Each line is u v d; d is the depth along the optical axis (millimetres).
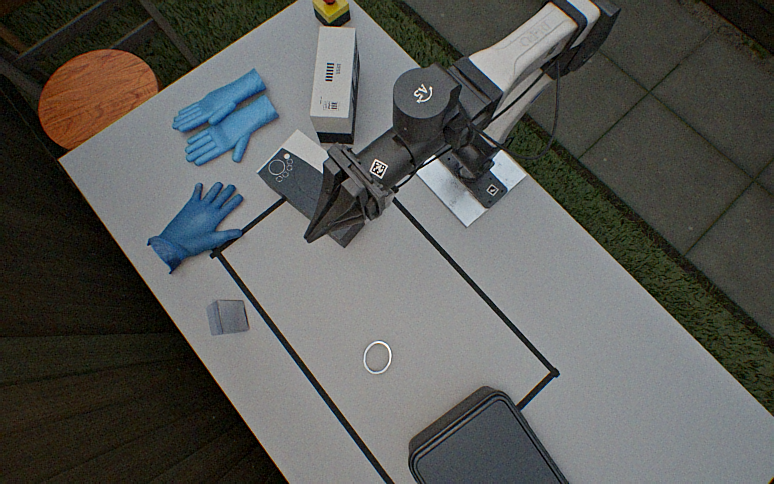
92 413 781
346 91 785
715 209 1707
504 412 669
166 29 1648
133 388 953
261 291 818
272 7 1931
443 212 866
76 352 842
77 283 1066
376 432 754
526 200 876
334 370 781
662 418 768
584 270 838
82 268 1147
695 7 1974
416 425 759
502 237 854
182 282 820
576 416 767
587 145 1775
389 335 799
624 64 1883
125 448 786
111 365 911
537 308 817
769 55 1909
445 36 1907
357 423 758
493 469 647
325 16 933
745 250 1663
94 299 1091
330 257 837
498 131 678
